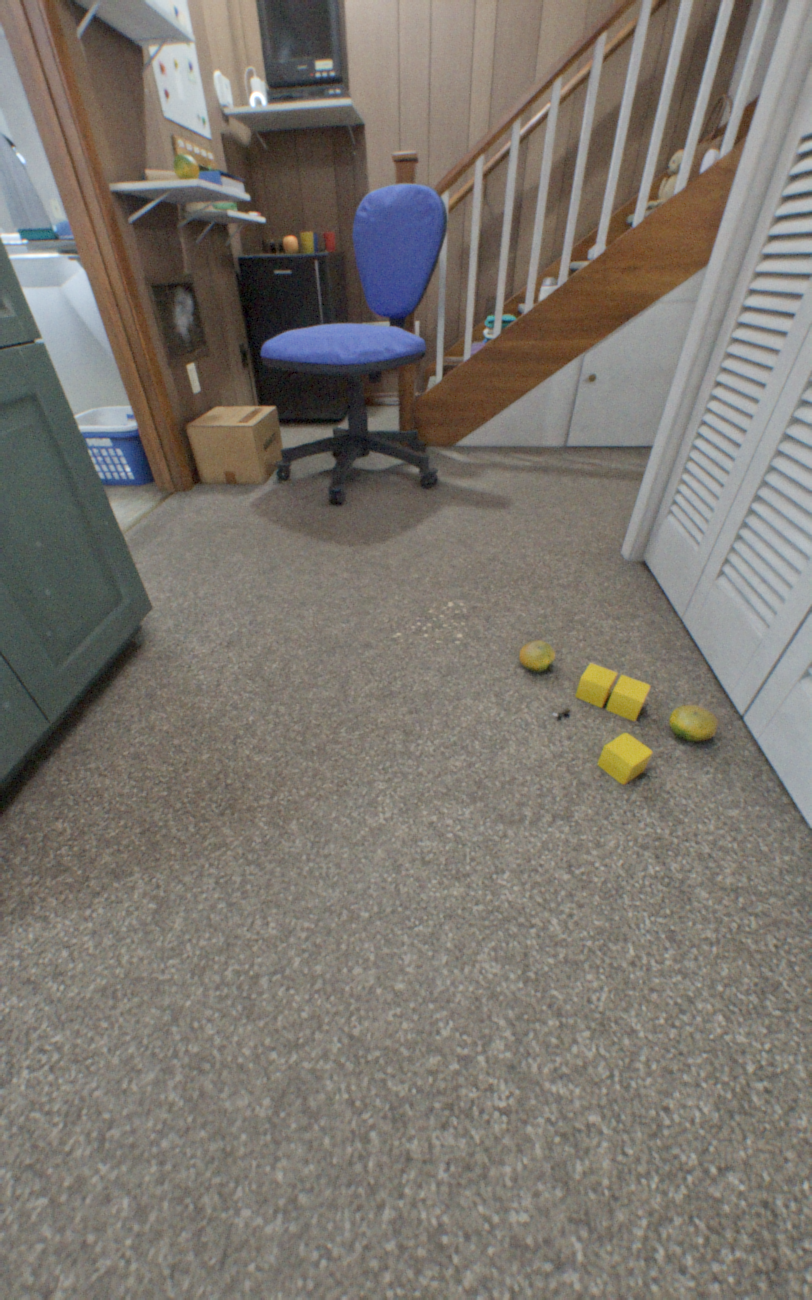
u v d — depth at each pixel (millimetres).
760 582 974
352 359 1654
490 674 1149
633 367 2246
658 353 2202
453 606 1380
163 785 928
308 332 1797
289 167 2644
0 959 700
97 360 3120
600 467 2249
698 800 869
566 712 1030
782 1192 505
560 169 2532
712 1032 611
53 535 950
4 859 820
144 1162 536
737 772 914
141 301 1790
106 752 996
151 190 1631
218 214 2015
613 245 1994
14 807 899
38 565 918
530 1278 467
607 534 1708
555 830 832
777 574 931
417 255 1825
